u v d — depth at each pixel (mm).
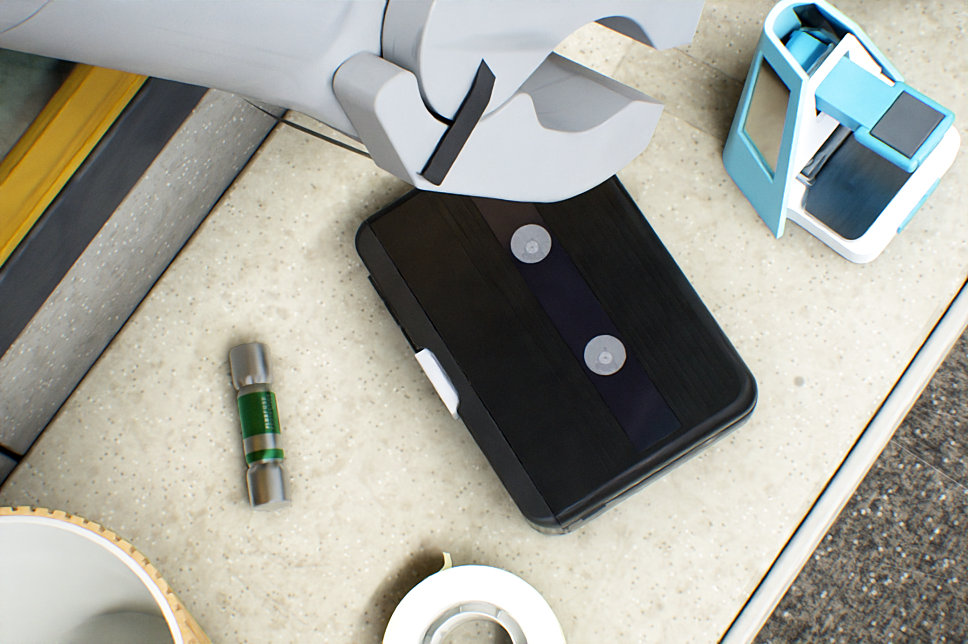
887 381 615
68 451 637
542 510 584
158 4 332
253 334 641
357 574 617
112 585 581
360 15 374
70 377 637
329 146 656
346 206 649
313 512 624
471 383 597
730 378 589
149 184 604
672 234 635
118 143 567
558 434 590
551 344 597
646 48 653
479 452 623
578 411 591
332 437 629
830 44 581
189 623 512
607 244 604
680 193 638
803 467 611
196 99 595
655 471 590
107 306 630
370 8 376
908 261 625
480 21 385
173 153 606
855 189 617
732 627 601
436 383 600
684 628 602
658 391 590
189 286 648
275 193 653
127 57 346
